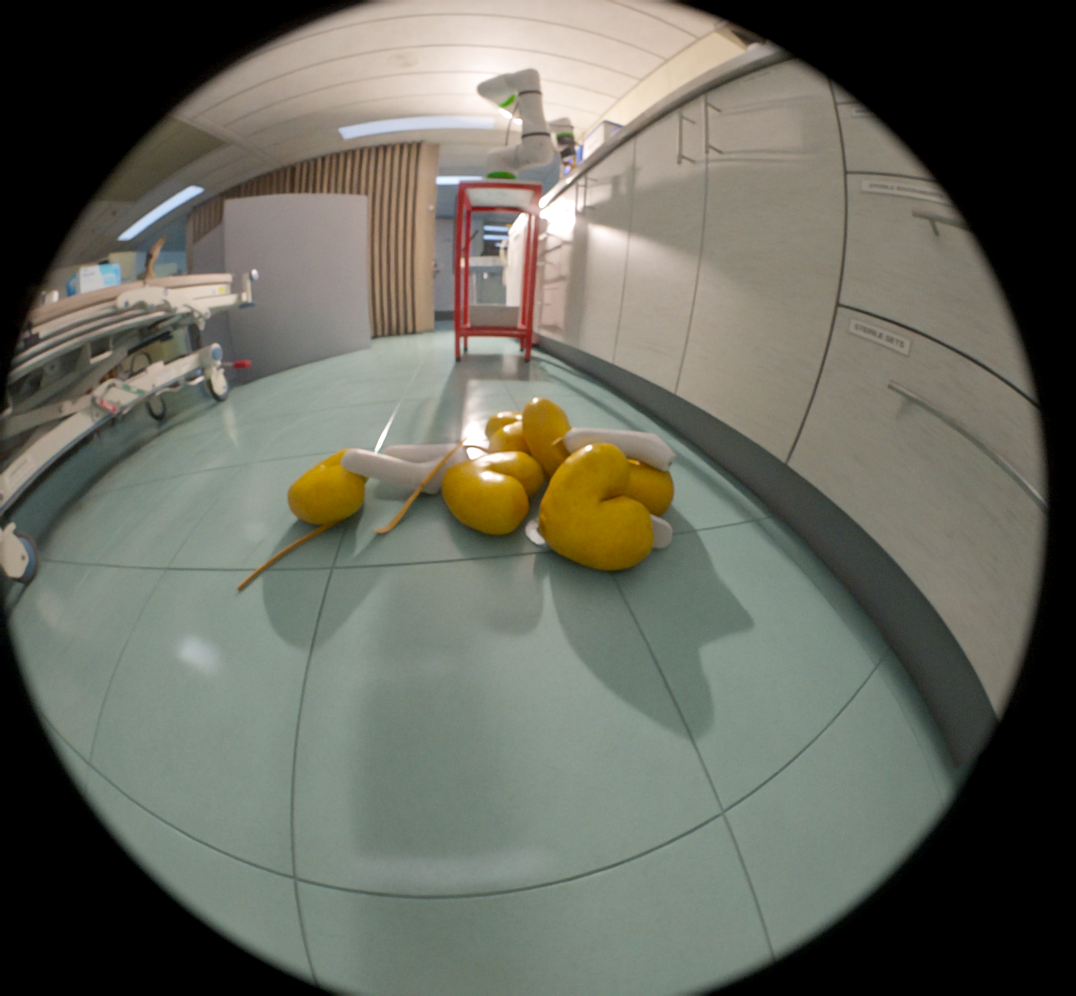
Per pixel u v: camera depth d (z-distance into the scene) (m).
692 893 0.064
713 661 0.219
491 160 0.764
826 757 0.116
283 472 0.438
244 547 0.290
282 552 0.287
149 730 0.084
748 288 0.325
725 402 0.441
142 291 0.286
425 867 0.091
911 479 0.150
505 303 5.014
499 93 0.481
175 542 0.271
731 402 0.427
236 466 0.452
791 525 0.382
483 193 0.871
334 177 1.372
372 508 0.374
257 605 0.231
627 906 0.067
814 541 0.336
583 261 0.861
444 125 1.155
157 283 0.349
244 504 0.359
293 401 0.793
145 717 0.090
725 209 0.293
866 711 0.132
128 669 0.112
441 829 0.115
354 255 1.334
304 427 0.604
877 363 0.168
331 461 0.348
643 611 0.269
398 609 0.257
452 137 1.362
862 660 0.180
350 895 0.060
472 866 0.096
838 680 0.172
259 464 0.459
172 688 0.129
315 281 1.244
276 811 0.093
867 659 0.179
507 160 0.749
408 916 0.058
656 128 0.309
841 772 0.097
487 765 0.156
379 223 1.816
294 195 0.814
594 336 0.893
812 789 0.098
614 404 0.807
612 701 0.198
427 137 1.310
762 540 0.359
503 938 0.051
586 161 0.605
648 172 0.415
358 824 0.106
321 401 0.770
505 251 6.415
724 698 0.189
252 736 0.132
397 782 0.138
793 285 0.246
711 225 0.339
